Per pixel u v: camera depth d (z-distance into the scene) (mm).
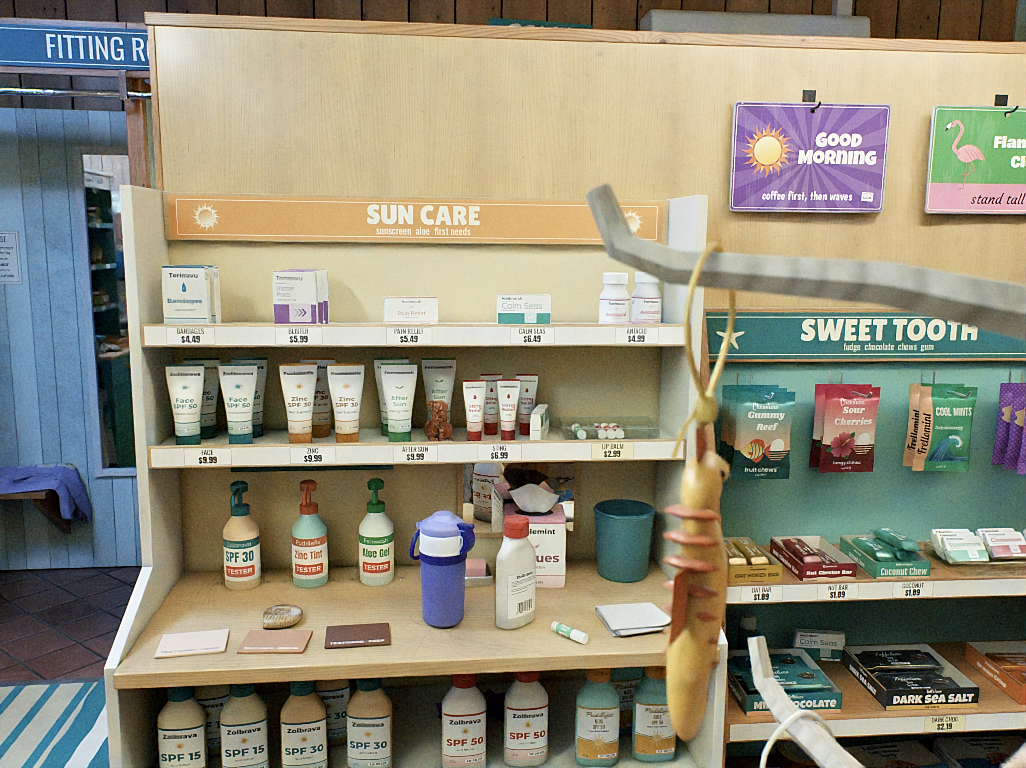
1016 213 1725
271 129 1580
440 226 1604
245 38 1551
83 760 2594
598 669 1464
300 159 1593
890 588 1581
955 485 1814
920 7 4113
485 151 1625
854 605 1834
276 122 1579
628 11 3979
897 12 4113
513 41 1599
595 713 1476
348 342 1455
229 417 1498
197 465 1462
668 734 1501
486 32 1590
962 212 1710
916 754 1790
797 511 1787
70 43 2944
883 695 1595
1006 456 1734
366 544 1599
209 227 1562
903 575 1611
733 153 1652
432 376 1599
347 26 1564
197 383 1490
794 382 1742
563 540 1594
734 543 1685
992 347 1754
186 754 1412
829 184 1676
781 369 1735
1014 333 153
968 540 1704
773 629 1823
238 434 1499
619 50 1621
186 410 1482
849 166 1673
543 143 1633
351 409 1512
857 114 1659
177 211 1553
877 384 1761
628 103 1638
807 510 1789
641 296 1584
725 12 3838
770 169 1663
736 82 1652
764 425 1620
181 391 1485
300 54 1565
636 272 1595
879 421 1774
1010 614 1875
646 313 1584
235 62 1556
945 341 1741
